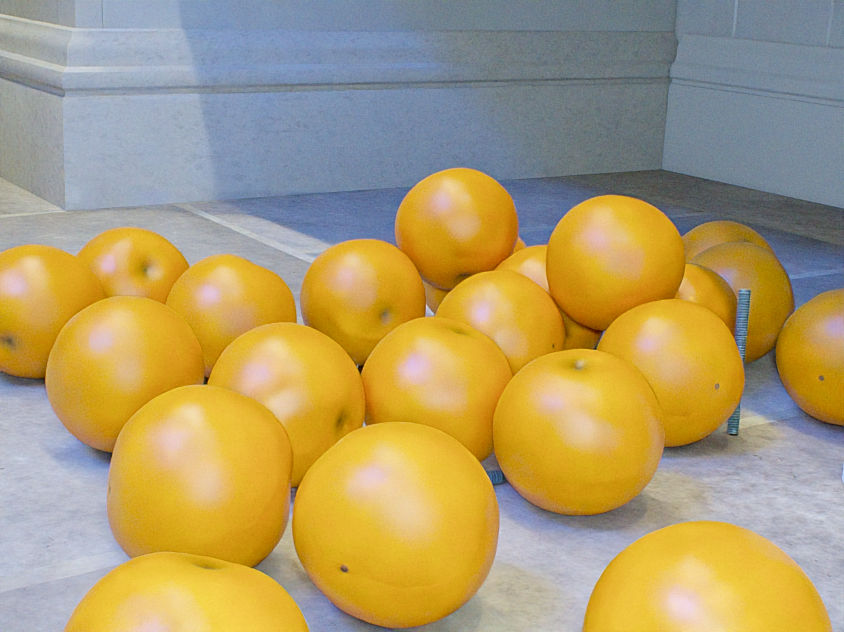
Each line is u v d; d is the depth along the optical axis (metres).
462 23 1.366
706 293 0.707
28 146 1.229
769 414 0.708
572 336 0.729
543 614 0.481
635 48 1.483
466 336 0.591
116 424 0.583
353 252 0.735
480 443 0.582
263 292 0.694
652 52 1.498
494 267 0.760
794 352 0.671
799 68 1.365
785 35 1.391
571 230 0.669
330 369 0.561
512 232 0.761
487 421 0.579
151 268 0.745
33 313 0.677
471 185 0.750
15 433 0.635
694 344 0.620
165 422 0.468
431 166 1.361
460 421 0.573
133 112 1.175
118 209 1.177
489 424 0.581
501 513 0.567
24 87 1.222
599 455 0.533
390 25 1.320
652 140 1.518
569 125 1.447
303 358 0.557
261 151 1.253
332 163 1.297
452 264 0.750
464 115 1.369
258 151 1.251
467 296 0.670
